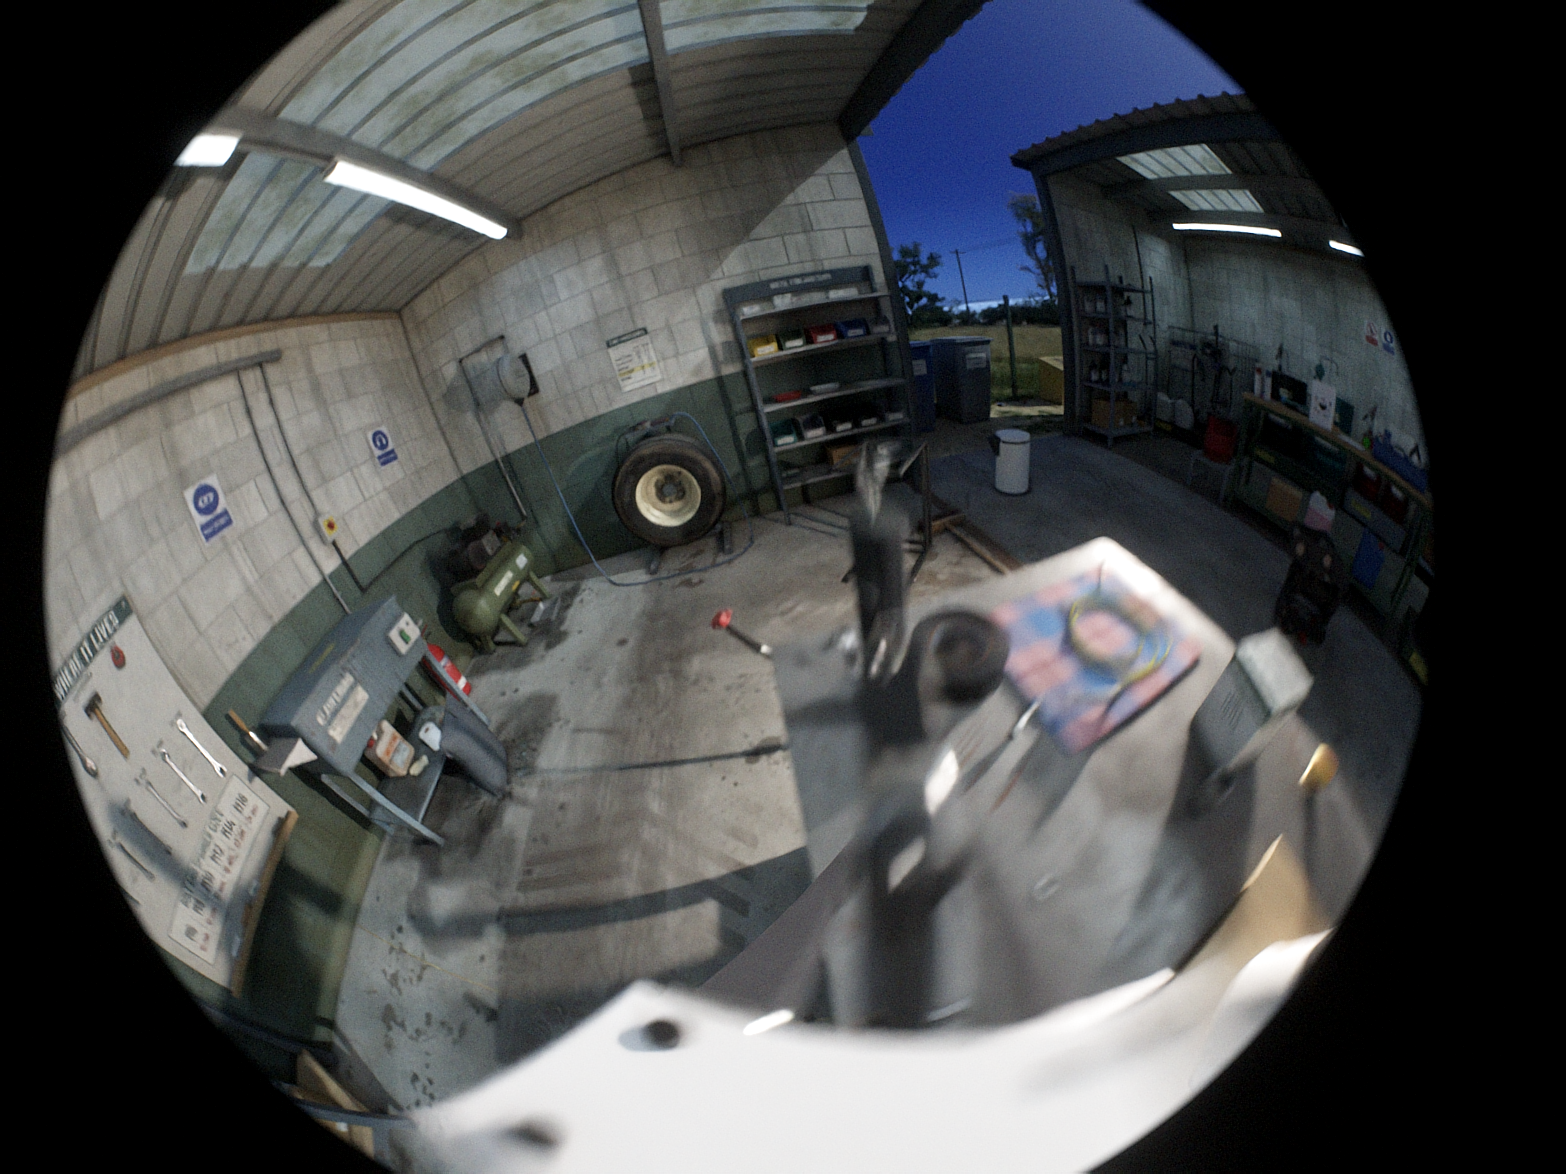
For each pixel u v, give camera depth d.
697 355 2.414
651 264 2.045
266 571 0.921
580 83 0.682
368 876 0.922
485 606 2.077
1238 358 1.287
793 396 2.413
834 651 0.568
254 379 0.755
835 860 0.113
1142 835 0.192
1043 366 3.976
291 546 1.089
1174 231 1.425
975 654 0.479
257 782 0.582
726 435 2.730
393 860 1.032
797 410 2.664
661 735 1.515
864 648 0.412
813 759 0.427
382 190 0.577
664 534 2.605
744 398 2.597
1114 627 0.408
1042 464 2.637
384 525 1.796
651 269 2.067
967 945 0.199
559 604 2.669
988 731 0.380
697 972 0.706
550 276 1.993
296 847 0.630
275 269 0.522
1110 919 0.147
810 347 2.171
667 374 2.466
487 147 0.841
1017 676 0.420
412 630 1.377
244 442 0.764
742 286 2.165
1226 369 1.467
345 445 1.488
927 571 1.953
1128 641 0.379
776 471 2.594
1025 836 0.263
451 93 0.391
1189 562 1.254
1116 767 0.267
